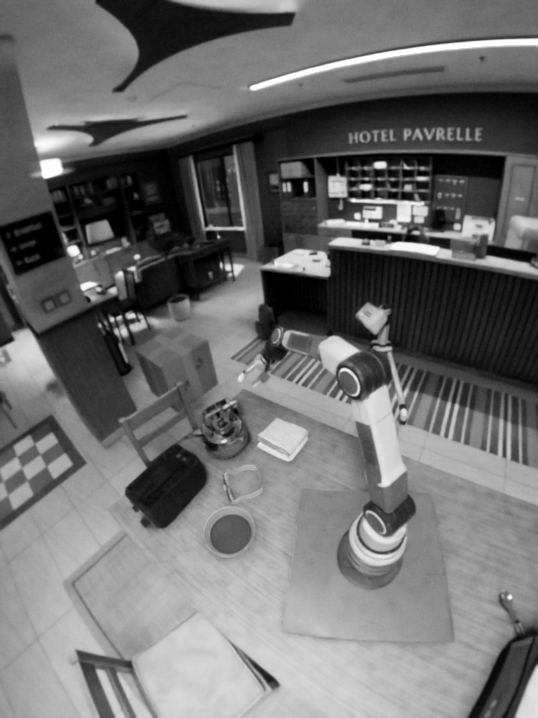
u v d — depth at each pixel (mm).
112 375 2163
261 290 4813
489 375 2400
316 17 1449
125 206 5921
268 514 976
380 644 581
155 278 4336
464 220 3339
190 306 4594
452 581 678
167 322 4197
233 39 1698
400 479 543
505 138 2788
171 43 1467
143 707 828
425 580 691
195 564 836
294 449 1147
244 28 1417
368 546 636
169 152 6425
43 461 2144
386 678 506
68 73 1619
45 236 1520
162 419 2508
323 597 706
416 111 3276
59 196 4733
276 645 616
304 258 3547
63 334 1775
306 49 1985
